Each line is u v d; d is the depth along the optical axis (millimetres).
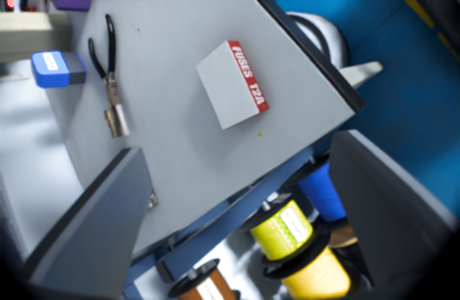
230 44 157
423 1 580
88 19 328
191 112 216
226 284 374
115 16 274
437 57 700
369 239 58
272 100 159
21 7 625
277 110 158
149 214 313
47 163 521
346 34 886
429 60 719
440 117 725
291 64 145
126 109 297
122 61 281
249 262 657
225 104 167
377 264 53
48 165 520
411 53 753
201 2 183
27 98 579
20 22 323
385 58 813
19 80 592
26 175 479
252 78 160
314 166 759
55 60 339
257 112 151
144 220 328
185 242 281
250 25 159
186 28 199
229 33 171
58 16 375
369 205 58
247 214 352
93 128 390
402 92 796
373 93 863
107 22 273
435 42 696
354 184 66
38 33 343
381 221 52
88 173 461
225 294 355
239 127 182
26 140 520
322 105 137
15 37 322
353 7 849
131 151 84
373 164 60
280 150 162
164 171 266
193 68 203
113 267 60
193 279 371
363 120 905
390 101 828
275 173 445
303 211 917
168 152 253
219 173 207
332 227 681
